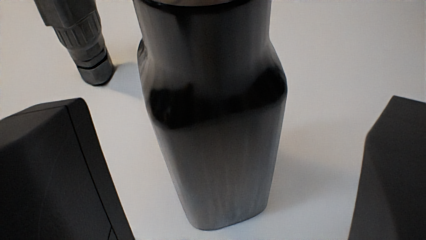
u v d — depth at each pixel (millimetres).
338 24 281
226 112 105
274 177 214
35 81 266
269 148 131
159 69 100
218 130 110
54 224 55
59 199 57
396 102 52
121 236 86
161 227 201
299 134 229
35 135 52
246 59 95
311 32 277
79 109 71
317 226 196
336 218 198
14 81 268
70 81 263
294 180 213
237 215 187
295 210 203
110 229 79
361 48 266
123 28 290
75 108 69
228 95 102
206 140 113
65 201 59
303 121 234
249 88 103
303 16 287
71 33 205
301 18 286
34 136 52
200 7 76
